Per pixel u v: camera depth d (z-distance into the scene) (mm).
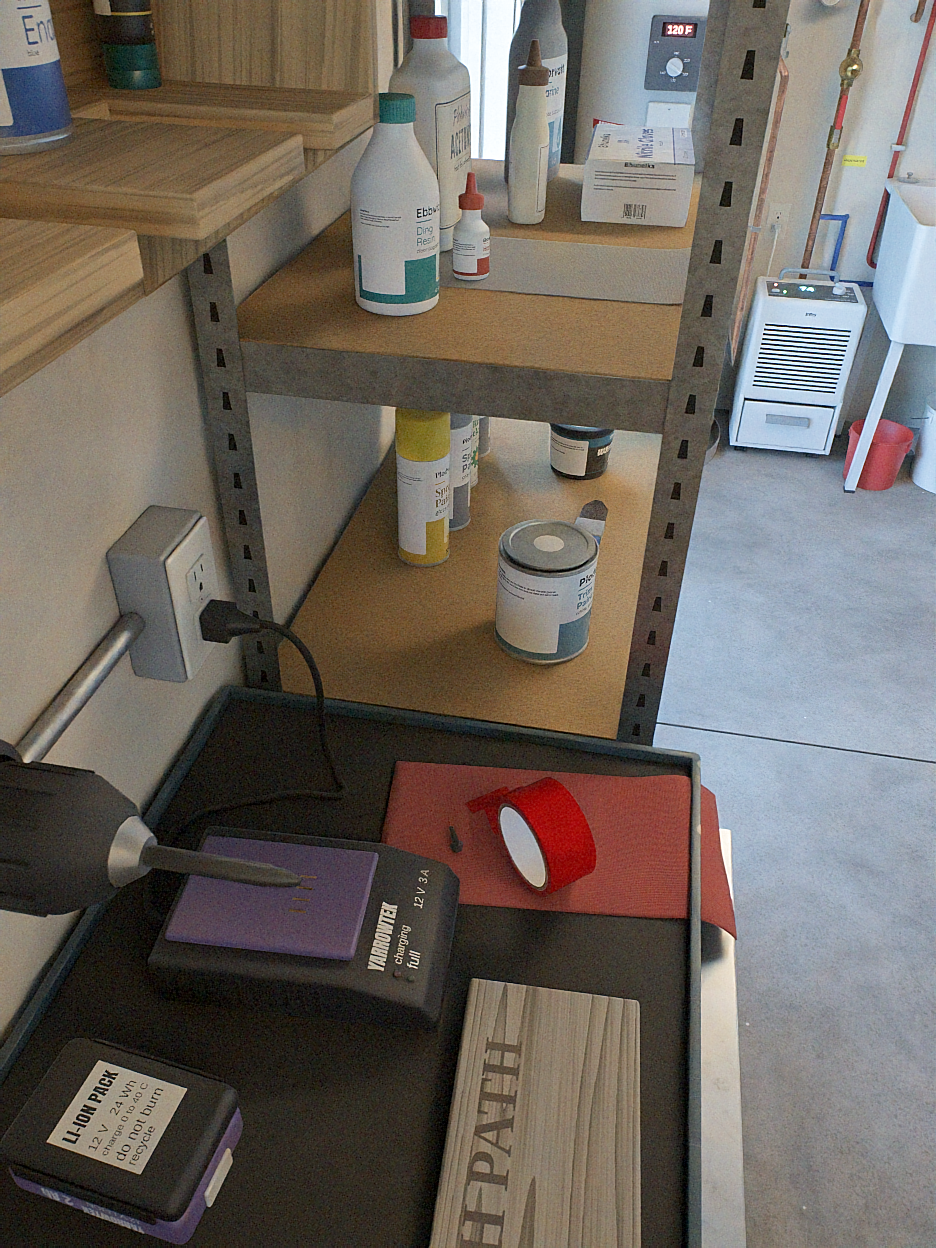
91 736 738
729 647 2574
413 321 840
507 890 774
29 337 292
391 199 788
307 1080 649
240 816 832
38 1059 657
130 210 392
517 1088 630
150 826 813
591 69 2781
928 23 2950
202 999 678
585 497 1373
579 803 849
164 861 293
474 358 776
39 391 619
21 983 689
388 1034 677
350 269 951
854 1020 1722
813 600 2758
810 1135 1560
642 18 2596
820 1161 1528
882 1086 1627
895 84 3075
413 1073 655
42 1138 558
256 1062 658
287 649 1081
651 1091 649
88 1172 545
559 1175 588
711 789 2160
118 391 712
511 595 1035
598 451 1386
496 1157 595
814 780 2190
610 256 996
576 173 1305
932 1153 1543
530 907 763
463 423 1207
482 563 1230
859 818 2102
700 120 1293
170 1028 677
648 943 740
